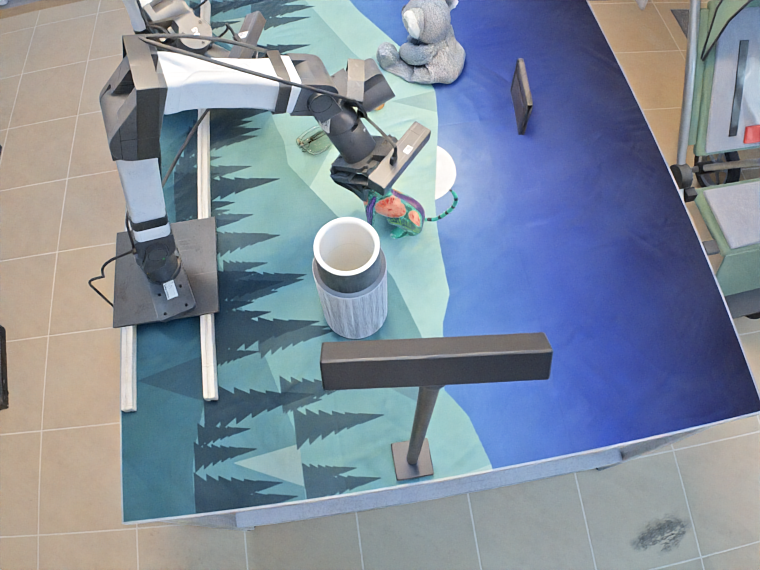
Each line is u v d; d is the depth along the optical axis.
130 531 1.626
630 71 2.356
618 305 1.026
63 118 2.278
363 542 1.620
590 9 1.348
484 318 1.017
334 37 1.303
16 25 2.545
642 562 1.582
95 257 2.003
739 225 1.474
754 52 1.337
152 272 0.969
